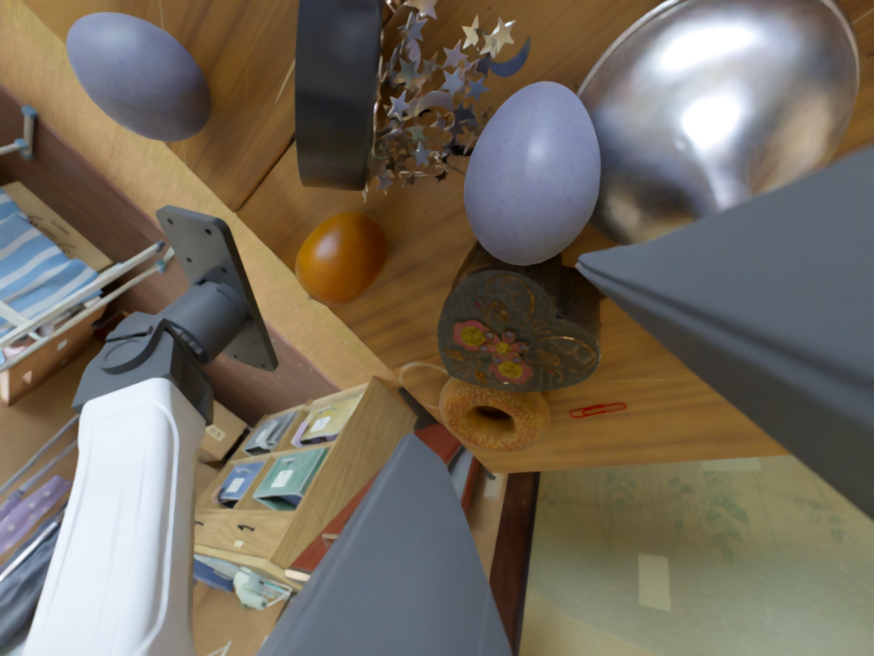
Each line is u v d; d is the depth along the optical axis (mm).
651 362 268
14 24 1060
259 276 1463
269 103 231
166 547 197
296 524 1231
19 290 1404
